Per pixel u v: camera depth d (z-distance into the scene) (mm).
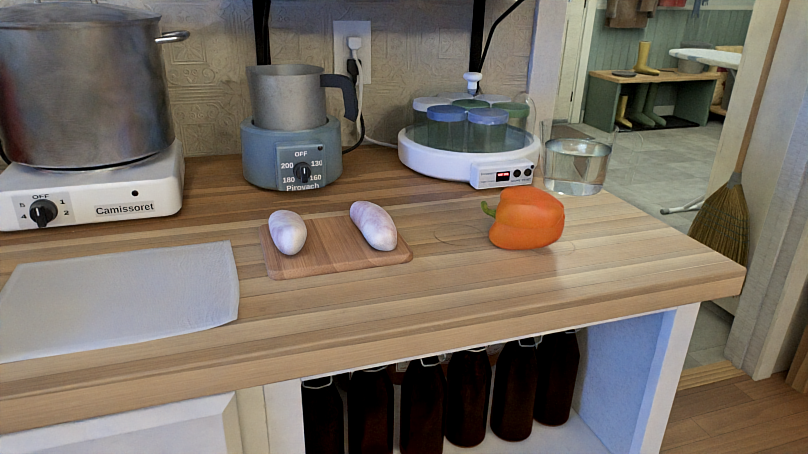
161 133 783
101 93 696
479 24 1085
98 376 467
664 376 771
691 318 740
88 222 721
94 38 672
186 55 948
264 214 783
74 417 468
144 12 748
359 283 615
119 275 618
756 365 1850
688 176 3780
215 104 994
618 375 882
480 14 1077
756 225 2024
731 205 2052
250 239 709
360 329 536
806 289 1772
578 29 4736
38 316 543
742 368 1907
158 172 753
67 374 468
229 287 600
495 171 867
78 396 461
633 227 770
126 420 517
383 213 682
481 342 580
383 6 1019
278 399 580
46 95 674
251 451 595
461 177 895
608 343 897
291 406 589
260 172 843
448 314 564
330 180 875
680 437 1625
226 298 579
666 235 749
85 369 474
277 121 827
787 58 1848
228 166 968
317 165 824
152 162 791
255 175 851
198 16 931
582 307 606
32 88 670
